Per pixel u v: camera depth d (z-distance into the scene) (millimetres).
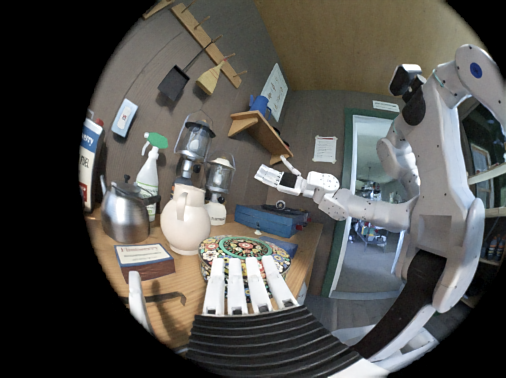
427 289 109
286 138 1457
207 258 147
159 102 270
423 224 228
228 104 672
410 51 617
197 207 239
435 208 183
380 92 1315
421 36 389
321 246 1089
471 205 91
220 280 79
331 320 571
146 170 216
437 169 187
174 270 117
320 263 1044
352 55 945
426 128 214
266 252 226
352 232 4296
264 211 617
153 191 239
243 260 172
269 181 452
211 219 461
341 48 898
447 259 105
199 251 158
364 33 659
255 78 857
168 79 241
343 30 693
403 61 769
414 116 245
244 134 880
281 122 1473
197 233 210
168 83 249
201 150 549
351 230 4661
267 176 471
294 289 199
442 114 158
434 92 159
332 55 1006
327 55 1019
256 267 110
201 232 221
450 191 145
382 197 7268
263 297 70
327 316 625
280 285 88
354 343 141
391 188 6475
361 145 3179
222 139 684
